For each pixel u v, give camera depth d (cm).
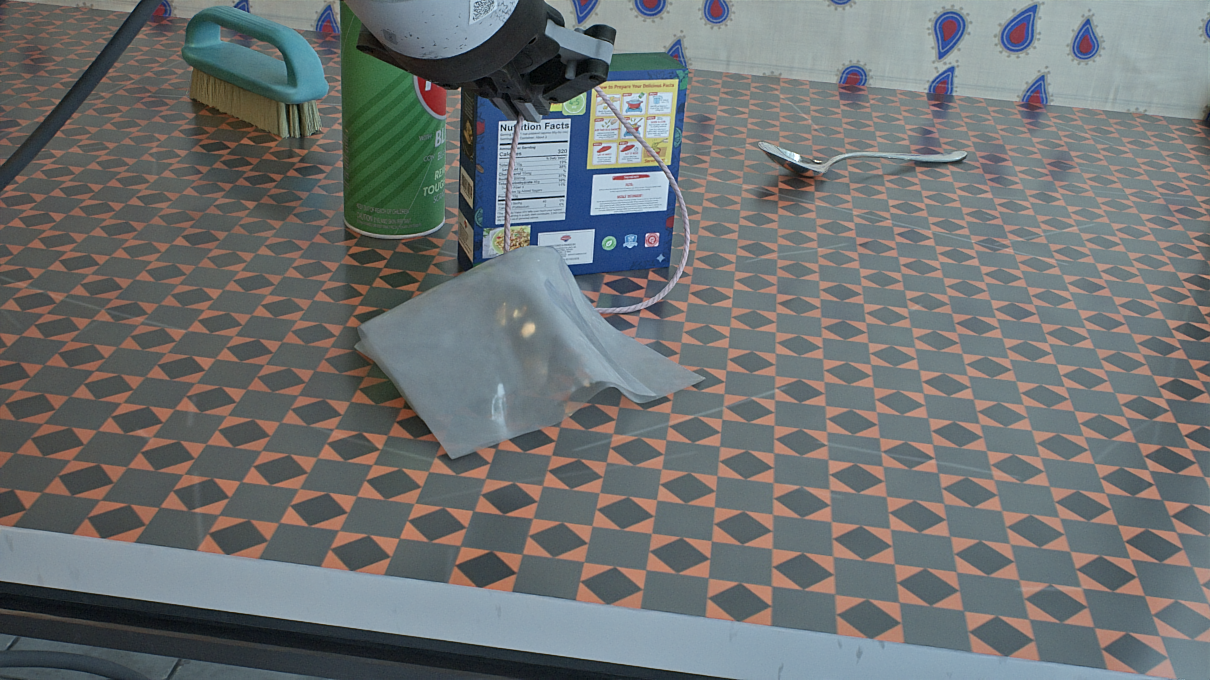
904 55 124.3
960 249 91.9
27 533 57.3
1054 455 68.4
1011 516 63.2
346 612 57.1
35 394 66.9
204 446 63.8
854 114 117.8
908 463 66.8
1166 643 55.6
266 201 91.1
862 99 122.0
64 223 85.6
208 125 103.8
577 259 83.3
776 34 124.9
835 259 88.9
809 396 72.1
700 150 106.5
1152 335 81.9
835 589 57.3
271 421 66.2
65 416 65.3
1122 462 68.3
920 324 81.0
